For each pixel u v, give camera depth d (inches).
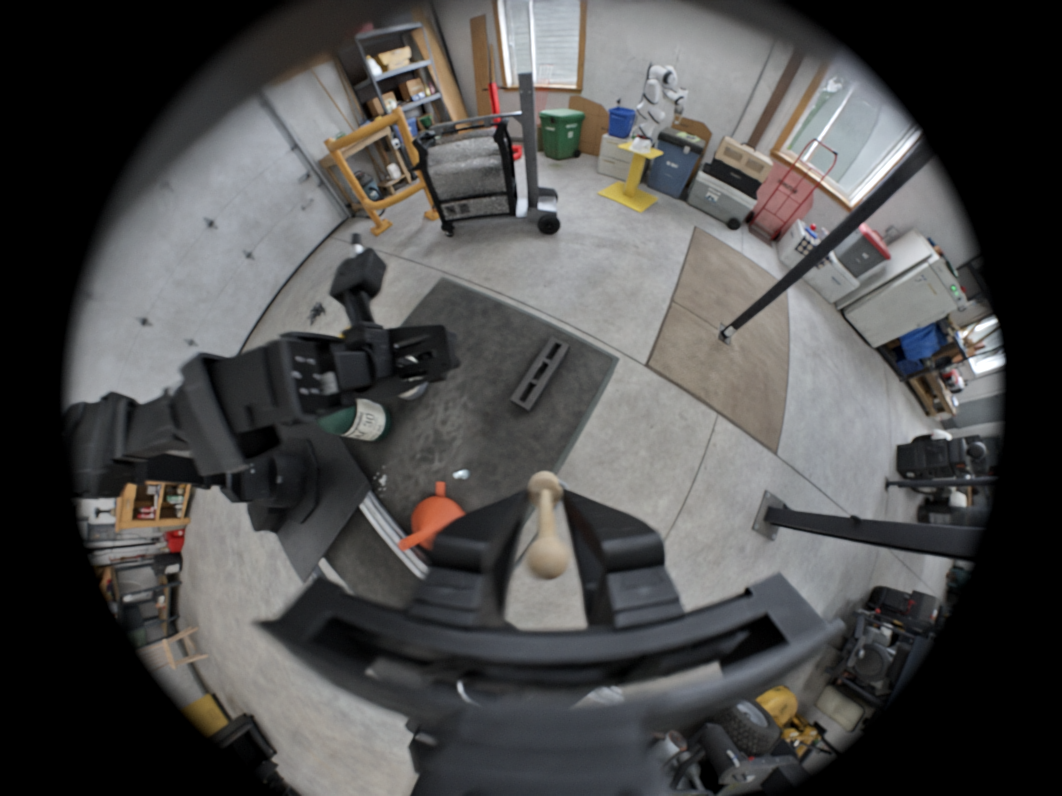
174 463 4.29
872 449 36.92
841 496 35.35
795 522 28.86
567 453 16.25
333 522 13.74
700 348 50.92
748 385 47.48
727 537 38.31
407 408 17.59
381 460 16.51
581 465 45.66
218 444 2.60
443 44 41.68
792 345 50.31
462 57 49.53
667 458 44.79
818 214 43.60
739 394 47.02
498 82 61.54
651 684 28.58
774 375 47.69
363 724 23.27
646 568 2.13
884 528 11.09
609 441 46.63
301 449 15.19
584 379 17.48
